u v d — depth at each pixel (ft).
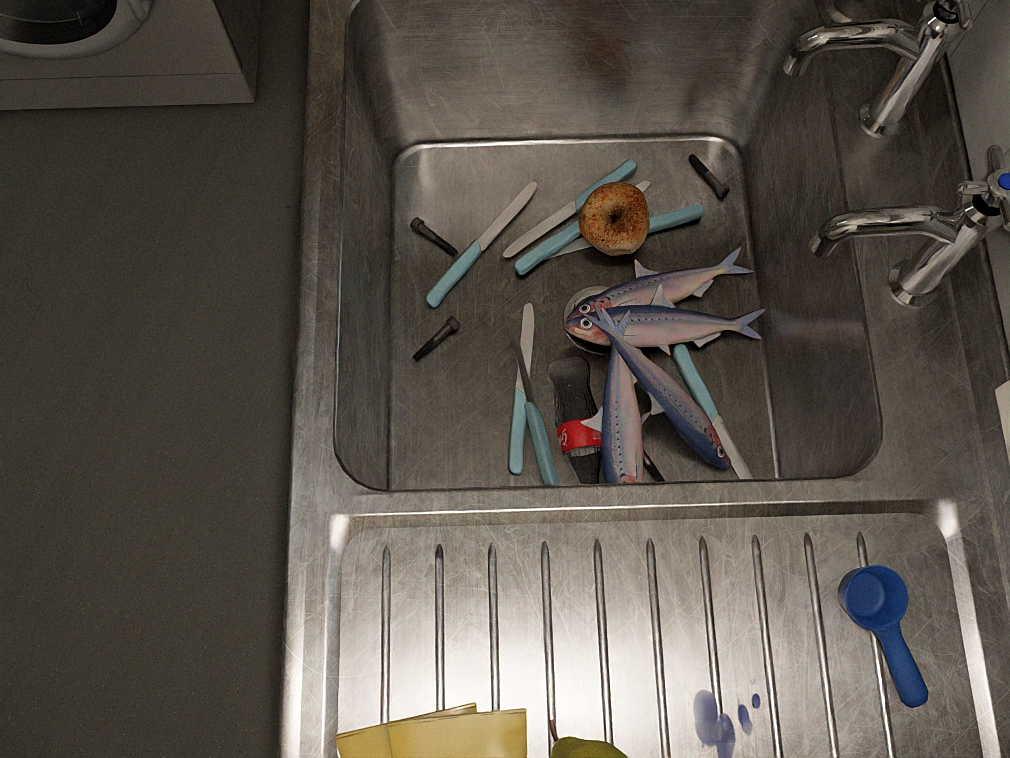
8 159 6.536
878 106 3.072
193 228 6.359
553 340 3.920
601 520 2.769
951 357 2.901
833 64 3.238
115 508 5.763
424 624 2.681
